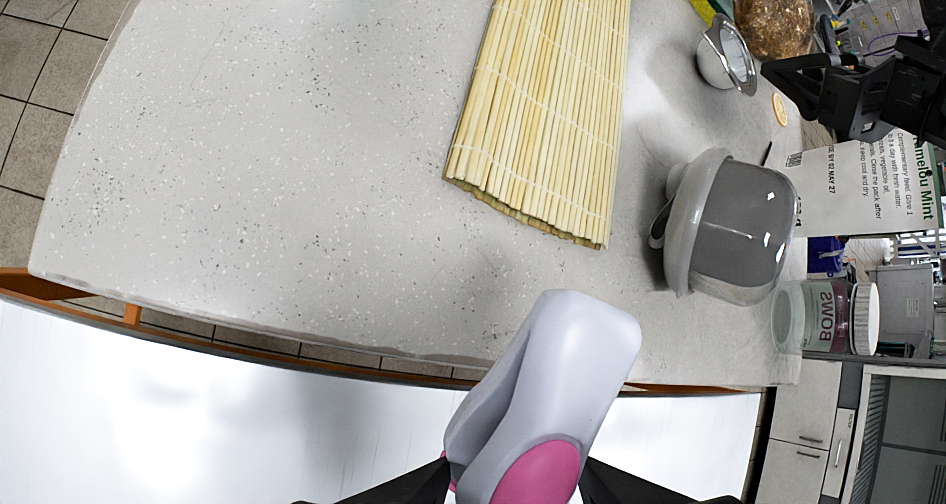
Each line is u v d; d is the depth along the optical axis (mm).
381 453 245
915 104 174
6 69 598
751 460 1862
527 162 231
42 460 149
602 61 269
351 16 196
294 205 178
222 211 163
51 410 157
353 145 192
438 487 122
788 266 421
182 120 156
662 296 289
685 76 337
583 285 252
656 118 305
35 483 145
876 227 312
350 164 191
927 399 1423
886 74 180
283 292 172
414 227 203
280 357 254
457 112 220
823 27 1469
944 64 145
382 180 198
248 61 171
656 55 317
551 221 232
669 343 290
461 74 223
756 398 480
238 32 169
